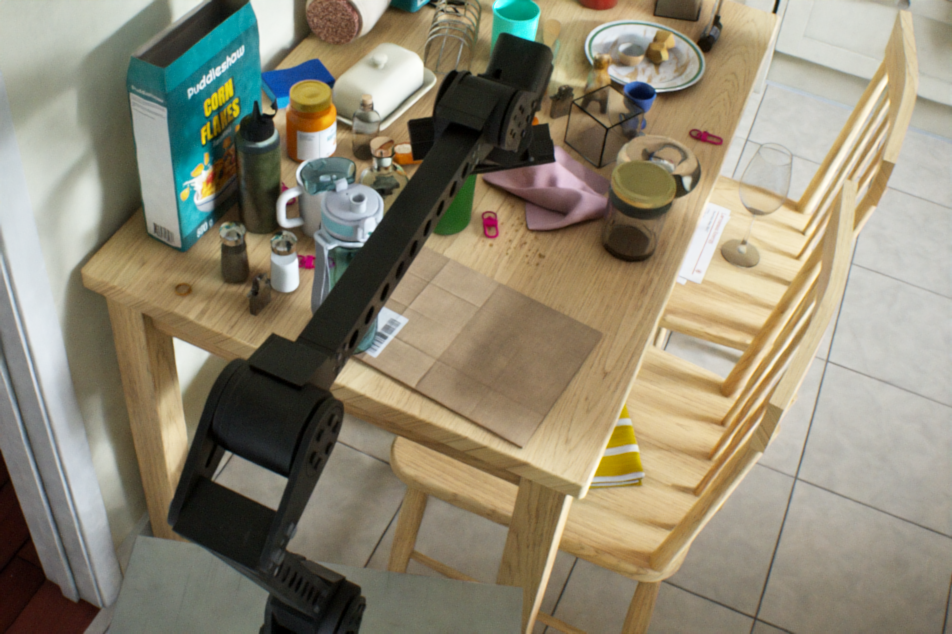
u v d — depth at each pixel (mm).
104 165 1465
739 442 1464
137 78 1331
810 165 2832
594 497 1572
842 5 2783
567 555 2007
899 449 2181
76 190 1424
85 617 1894
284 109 1726
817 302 1357
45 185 1358
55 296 1460
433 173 973
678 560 1499
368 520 2055
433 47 1857
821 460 2162
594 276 1481
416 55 1738
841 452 2176
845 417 2241
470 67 1803
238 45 1416
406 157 1618
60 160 1370
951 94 2768
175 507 791
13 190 1278
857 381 2311
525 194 1567
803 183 2779
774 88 3072
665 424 1667
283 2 1782
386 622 1258
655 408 1689
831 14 2813
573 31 1903
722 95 1782
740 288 1877
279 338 830
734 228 1985
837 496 2100
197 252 1498
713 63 1847
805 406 2261
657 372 1741
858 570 1980
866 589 1951
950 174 2821
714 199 2041
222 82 1415
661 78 1802
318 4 1790
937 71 2759
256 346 1381
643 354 1385
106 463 1749
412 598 1281
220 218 1547
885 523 2054
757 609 1928
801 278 1521
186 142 1393
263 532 777
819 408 2258
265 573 792
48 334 1447
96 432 1686
